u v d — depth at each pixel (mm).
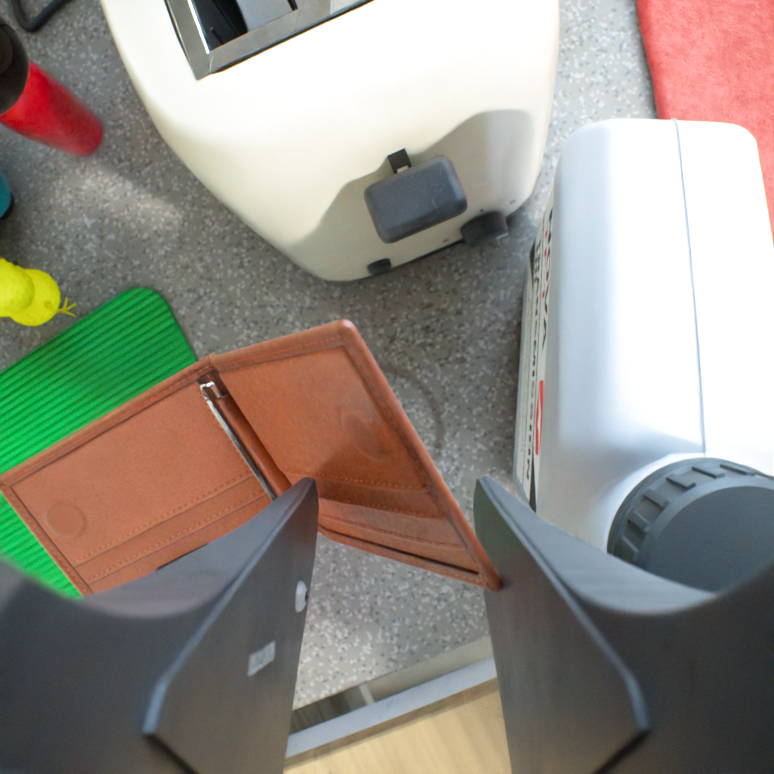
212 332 403
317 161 217
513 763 111
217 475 174
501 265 379
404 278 387
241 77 203
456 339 382
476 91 210
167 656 60
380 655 386
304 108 201
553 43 219
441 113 214
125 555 182
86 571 184
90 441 172
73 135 387
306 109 201
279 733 109
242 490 176
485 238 338
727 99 355
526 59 209
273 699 103
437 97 207
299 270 396
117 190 414
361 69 198
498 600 120
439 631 381
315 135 207
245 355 138
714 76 356
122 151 414
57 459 174
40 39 425
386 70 197
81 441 172
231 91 204
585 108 374
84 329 412
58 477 174
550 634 84
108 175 415
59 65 422
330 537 169
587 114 374
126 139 414
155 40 208
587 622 70
